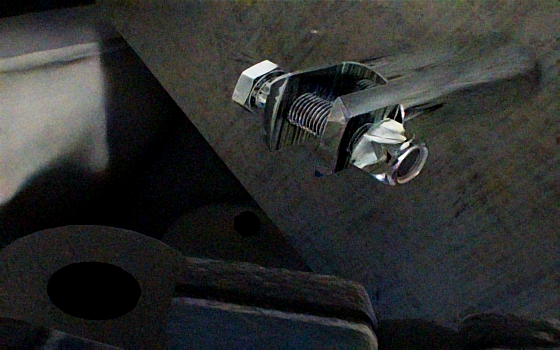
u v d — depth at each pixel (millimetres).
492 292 263
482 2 229
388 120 169
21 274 55
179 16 327
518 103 227
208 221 555
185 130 565
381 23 258
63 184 600
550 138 229
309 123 178
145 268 58
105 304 68
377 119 175
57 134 513
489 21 230
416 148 164
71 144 540
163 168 600
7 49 386
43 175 562
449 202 263
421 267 281
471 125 247
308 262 322
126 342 51
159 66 347
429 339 58
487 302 265
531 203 241
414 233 279
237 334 54
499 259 256
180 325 54
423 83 185
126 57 468
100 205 695
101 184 647
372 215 290
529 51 224
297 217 318
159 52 344
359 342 55
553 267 242
